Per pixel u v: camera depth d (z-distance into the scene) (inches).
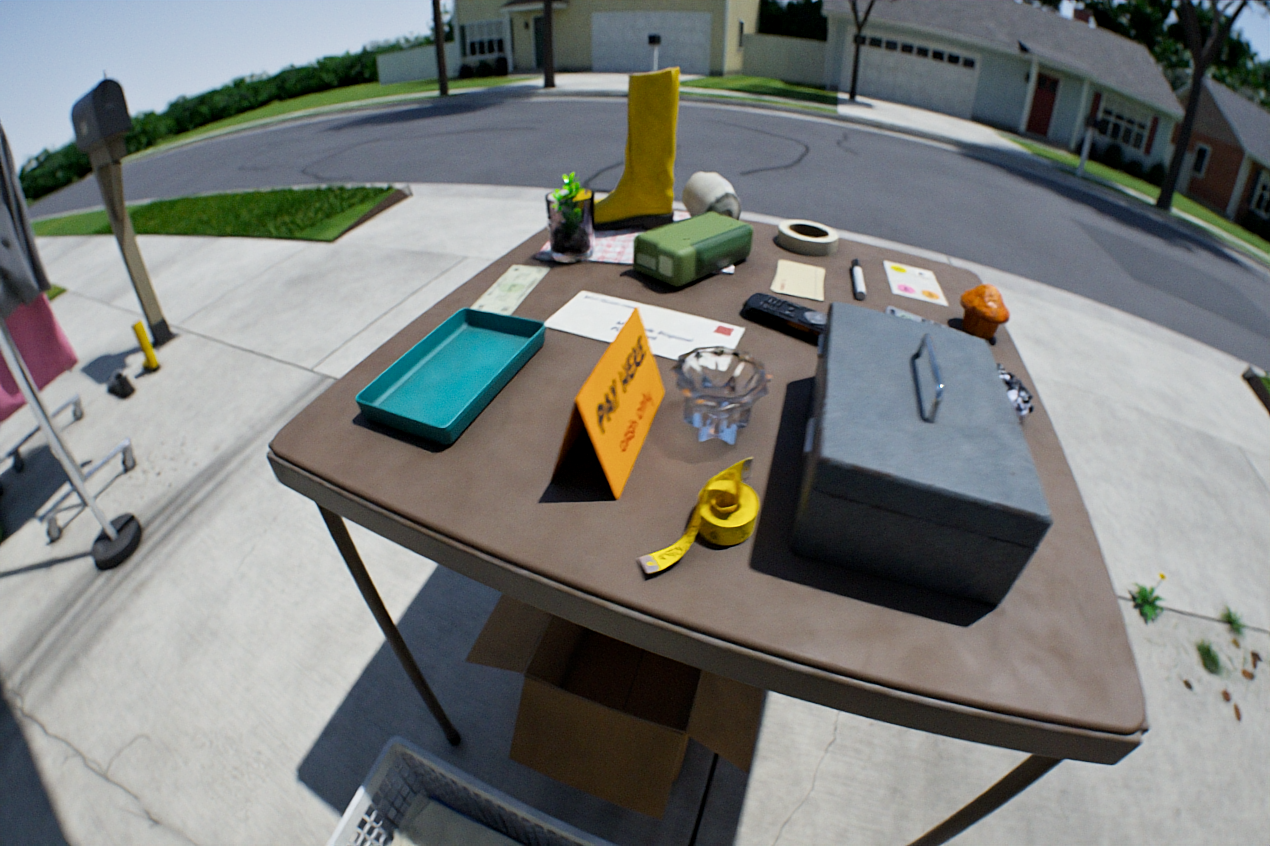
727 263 30.30
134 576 43.44
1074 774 30.93
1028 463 12.63
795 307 25.47
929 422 13.98
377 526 16.81
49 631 35.62
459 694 38.96
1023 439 13.44
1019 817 29.46
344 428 19.00
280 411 67.43
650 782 28.67
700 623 13.19
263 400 69.55
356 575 23.33
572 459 17.89
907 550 13.22
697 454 18.16
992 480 12.13
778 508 16.25
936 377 14.01
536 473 17.34
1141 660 37.39
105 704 31.97
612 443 16.40
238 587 44.52
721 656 13.18
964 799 31.40
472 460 17.76
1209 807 24.78
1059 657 11.58
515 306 26.76
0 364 38.22
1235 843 21.39
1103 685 10.69
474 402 18.94
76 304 112.17
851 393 14.99
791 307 25.30
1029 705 10.69
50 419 43.06
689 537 14.74
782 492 16.78
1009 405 14.76
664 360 22.79
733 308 26.84
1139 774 29.28
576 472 17.41
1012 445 13.23
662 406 20.25
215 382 73.69
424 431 18.07
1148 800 27.37
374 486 16.65
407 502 16.16
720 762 35.45
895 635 12.66
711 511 15.06
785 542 15.20
